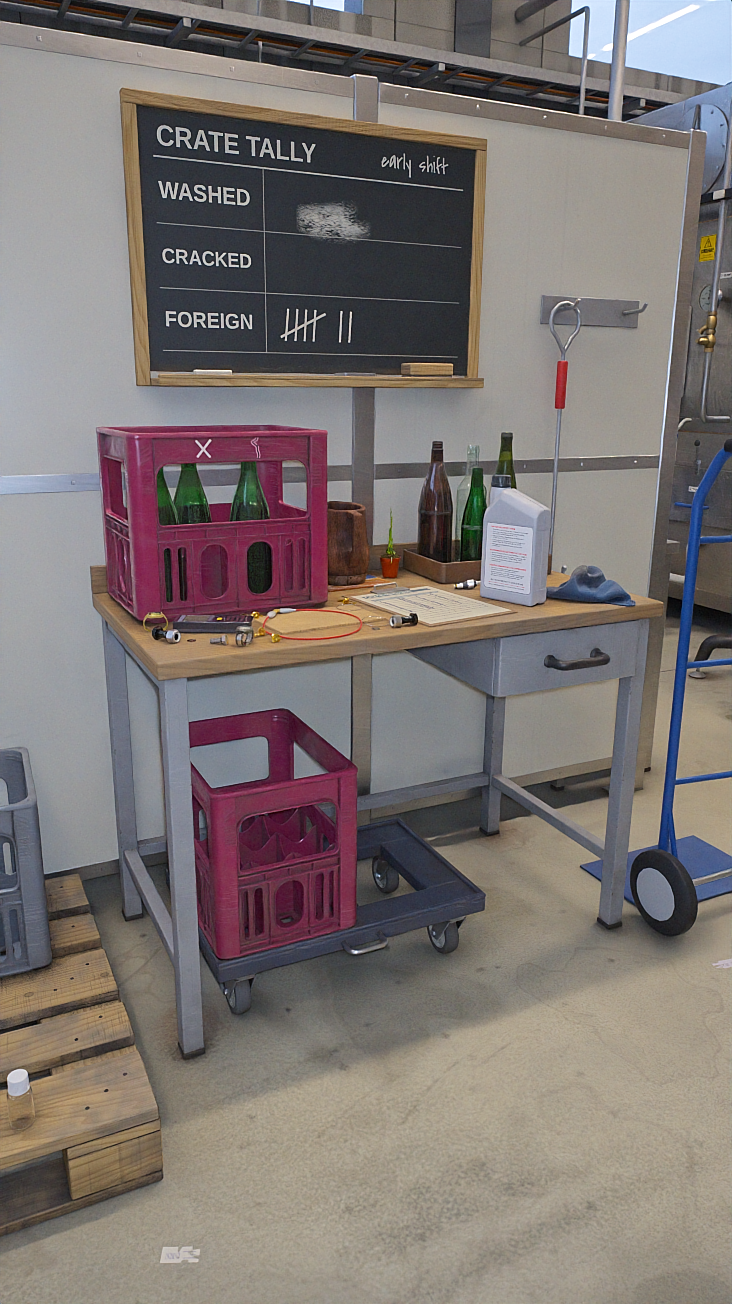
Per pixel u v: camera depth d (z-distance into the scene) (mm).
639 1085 1701
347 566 2074
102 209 1856
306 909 1837
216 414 2059
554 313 2320
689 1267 1349
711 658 4402
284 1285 1318
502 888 2367
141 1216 1426
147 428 1940
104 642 2039
